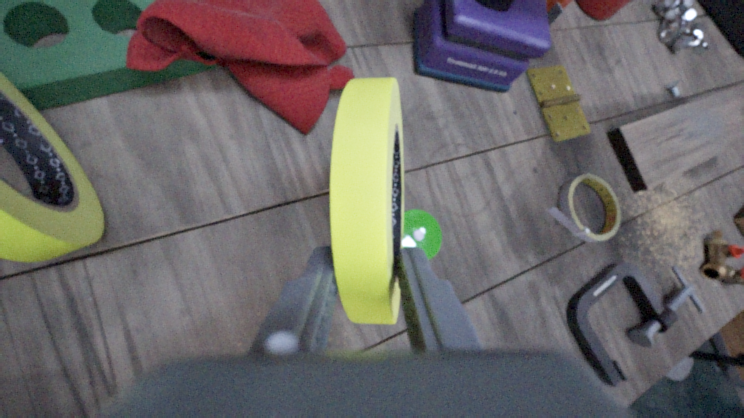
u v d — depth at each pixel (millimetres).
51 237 143
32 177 185
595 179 366
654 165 401
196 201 232
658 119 423
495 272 310
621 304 360
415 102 316
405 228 274
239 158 248
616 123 422
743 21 540
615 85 437
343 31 304
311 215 259
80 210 180
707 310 409
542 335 314
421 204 297
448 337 73
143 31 182
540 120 373
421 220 280
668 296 390
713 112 473
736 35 558
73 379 192
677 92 471
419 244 275
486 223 318
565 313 330
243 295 231
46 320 193
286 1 243
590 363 322
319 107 258
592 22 447
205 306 222
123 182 219
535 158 359
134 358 203
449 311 84
